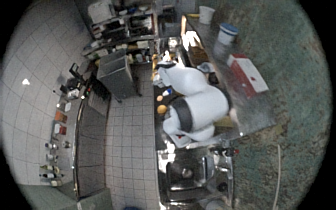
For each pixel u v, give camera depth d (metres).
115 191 1.293
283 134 0.257
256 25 0.320
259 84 0.313
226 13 0.545
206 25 0.667
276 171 0.236
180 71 0.358
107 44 1.631
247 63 0.367
